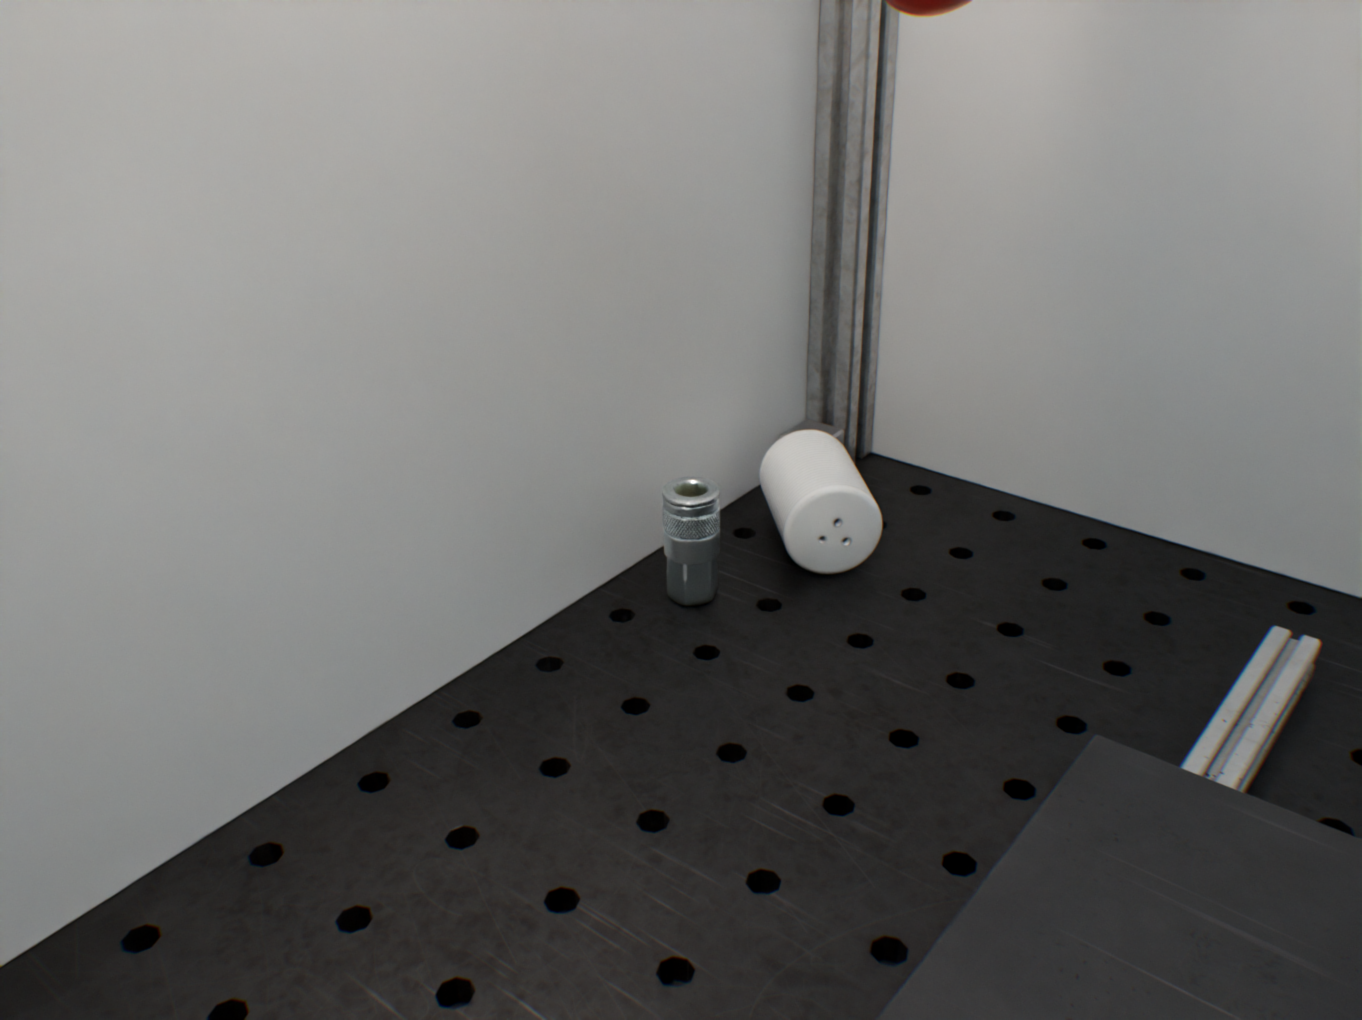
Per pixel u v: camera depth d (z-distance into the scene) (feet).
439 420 1.626
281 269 1.372
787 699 1.743
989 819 1.524
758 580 2.026
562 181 1.680
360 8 1.357
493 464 1.732
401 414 1.571
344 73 1.364
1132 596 1.966
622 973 1.324
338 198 1.404
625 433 1.952
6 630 1.239
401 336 1.535
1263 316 1.877
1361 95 1.687
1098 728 1.676
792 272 2.203
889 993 1.296
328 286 1.428
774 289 2.173
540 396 1.769
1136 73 1.858
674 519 1.885
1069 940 1.245
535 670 1.814
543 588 1.900
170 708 1.421
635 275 1.860
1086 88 1.912
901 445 2.387
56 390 1.210
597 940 1.365
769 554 2.099
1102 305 2.029
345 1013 1.284
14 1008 1.296
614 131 1.734
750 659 1.830
